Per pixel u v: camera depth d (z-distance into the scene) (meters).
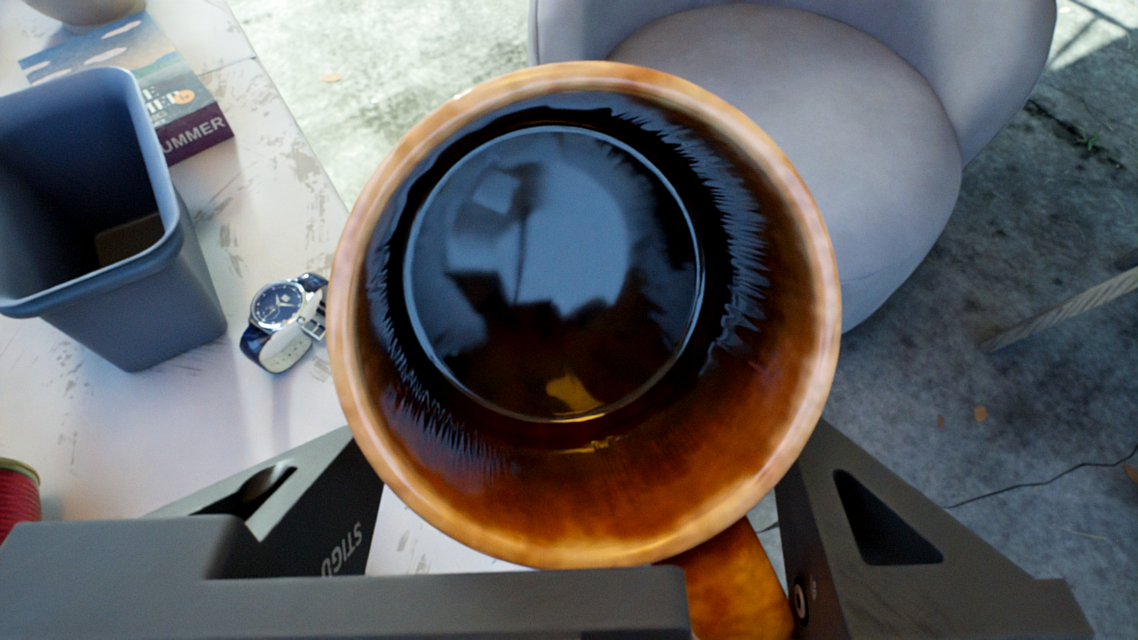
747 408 0.126
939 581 0.098
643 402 0.198
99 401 0.535
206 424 0.525
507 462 0.149
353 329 0.099
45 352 0.559
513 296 0.193
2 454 0.512
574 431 0.197
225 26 0.791
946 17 1.227
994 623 0.093
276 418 0.527
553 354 0.196
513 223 0.190
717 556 0.116
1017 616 0.093
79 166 0.568
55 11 0.731
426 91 1.834
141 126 0.506
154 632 0.076
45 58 0.691
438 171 0.185
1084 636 0.091
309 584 0.079
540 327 0.195
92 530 0.087
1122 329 1.433
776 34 1.309
